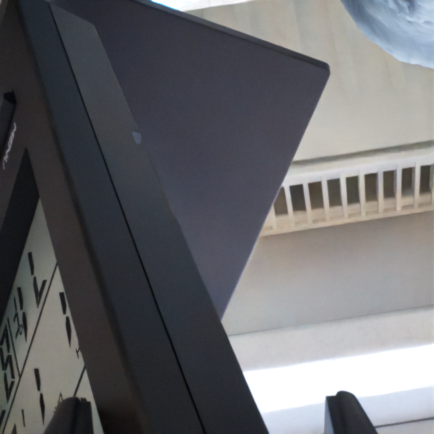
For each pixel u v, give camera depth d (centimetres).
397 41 21.7
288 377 71.3
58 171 12.8
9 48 16.2
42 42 15.4
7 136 15.5
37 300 14.5
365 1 21.1
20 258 15.6
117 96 15.0
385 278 76.9
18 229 15.3
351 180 74.1
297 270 78.1
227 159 19.7
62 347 13.2
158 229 12.3
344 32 74.3
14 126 15.2
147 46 18.6
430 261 77.1
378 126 69.3
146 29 18.5
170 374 10.1
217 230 20.5
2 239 15.3
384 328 69.6
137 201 12.6
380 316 70.1
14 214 15.1
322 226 74.3
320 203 73.5
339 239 78.9
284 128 19.4
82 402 10.4
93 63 15.6
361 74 71.7
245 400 10.3
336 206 73.3
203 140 19.5
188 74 18.9
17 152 14.8
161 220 12.6
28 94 14.7
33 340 14.5
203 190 20.1
